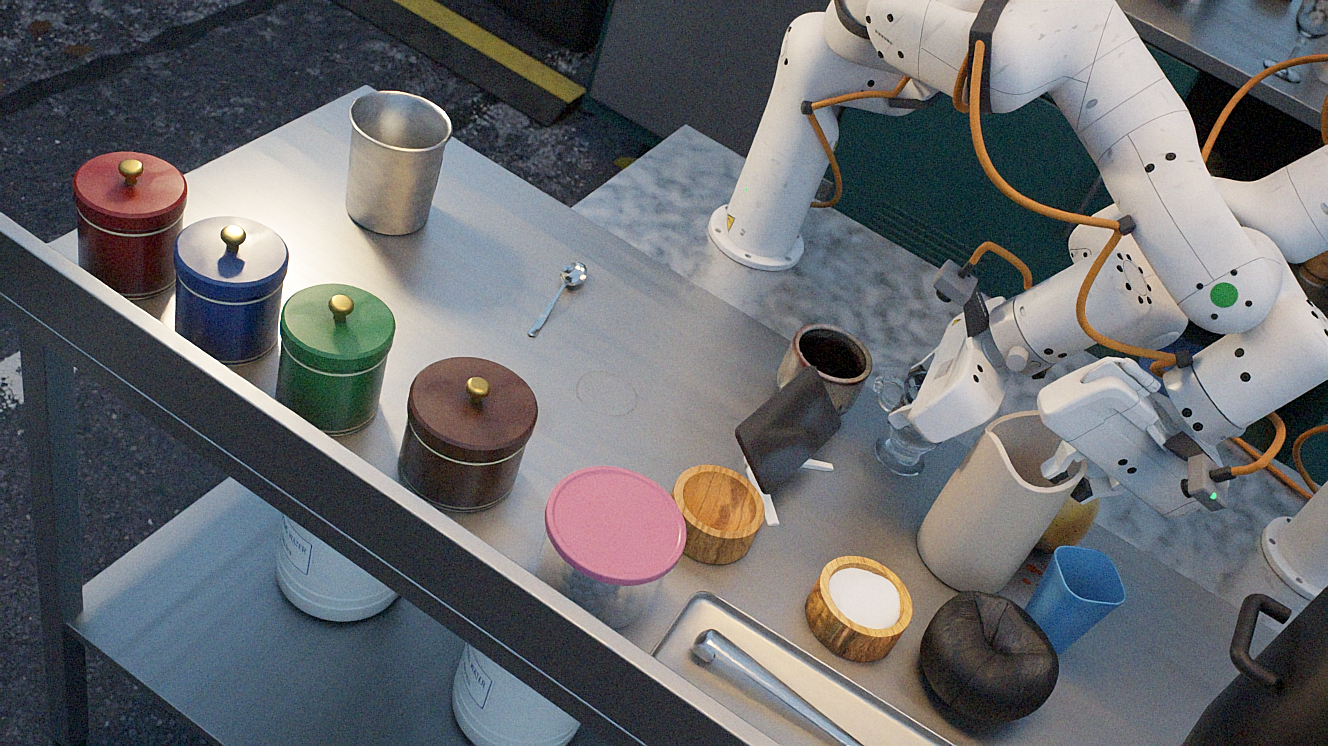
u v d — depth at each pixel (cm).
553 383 133.3
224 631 163.7
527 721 154.6
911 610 118.9
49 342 121.6
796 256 163.8
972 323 126.0
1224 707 106.8
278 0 332.0
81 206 118.9
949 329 136.7
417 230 145.1
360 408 119.1
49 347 122.0
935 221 273.6
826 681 115.1
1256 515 152.9
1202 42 233.7
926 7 111.7
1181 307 105.9
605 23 292.6
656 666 101.9
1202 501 108.5
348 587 163.4
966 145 261.8
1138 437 115.1
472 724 159.2
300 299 116.5
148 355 114.2
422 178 138.8
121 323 113.8
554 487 111.7
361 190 139.5
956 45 109.4
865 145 273.0
